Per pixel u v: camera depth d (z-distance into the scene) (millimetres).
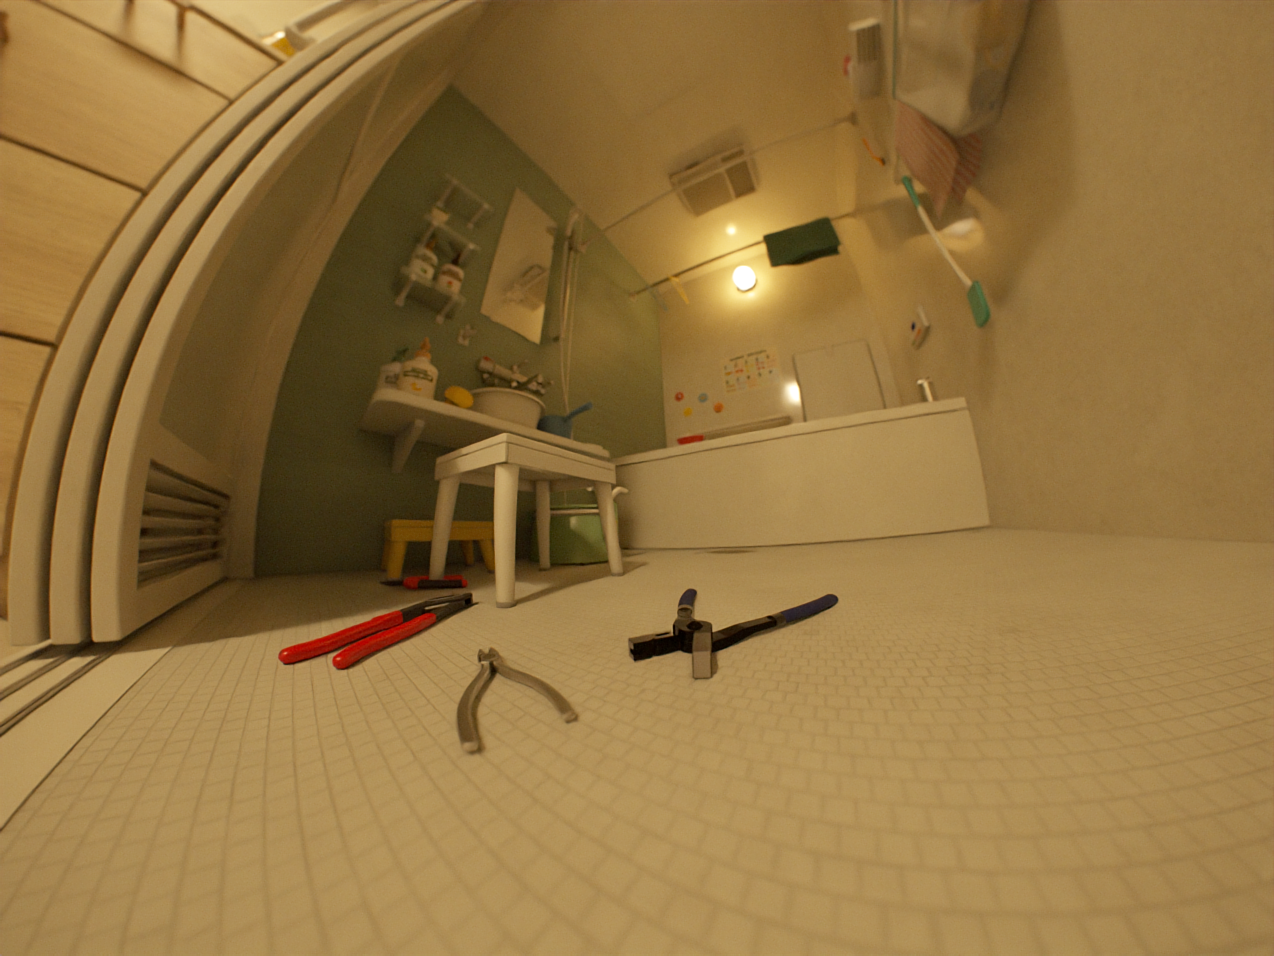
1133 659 60
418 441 735
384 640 186
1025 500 510
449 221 796
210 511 222
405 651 189
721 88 864
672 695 156
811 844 54
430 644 211
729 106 947
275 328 361
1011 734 65
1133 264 149
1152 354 160
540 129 1000
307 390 474
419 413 552
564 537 852
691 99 921
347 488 554
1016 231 342
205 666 84
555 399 1262
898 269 991
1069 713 59
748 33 621
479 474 577
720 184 1386
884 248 1053
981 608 188
